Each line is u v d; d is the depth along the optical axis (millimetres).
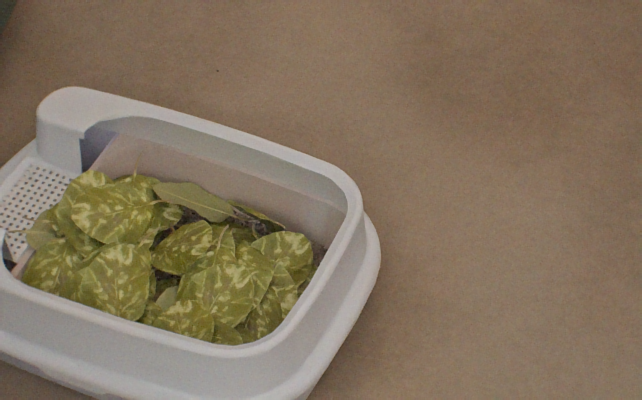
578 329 2130
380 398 2070
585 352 2105
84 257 2121
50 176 2216
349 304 2056
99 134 2306
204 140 2211
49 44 2538
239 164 2218
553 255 2215
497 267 2205
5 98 2462
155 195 2203
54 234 2157
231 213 2243
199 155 2244
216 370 1931
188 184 2255
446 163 2336
